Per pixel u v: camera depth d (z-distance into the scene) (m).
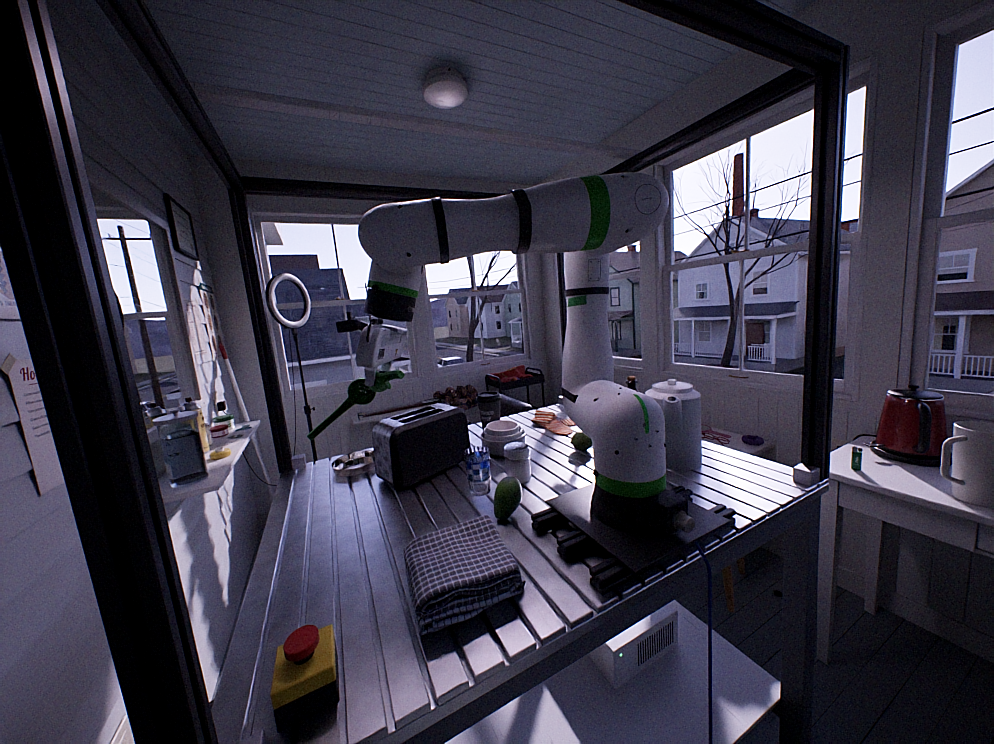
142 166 1.438
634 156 1.147
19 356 0.716
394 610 0.567
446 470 1.059
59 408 0.268
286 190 1.090
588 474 0.955
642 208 0.582
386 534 0.783
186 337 1.567
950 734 1.029
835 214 0.739
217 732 0.416
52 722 0.668
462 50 1.465
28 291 0.256
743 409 1.819
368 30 1.321
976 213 1.138
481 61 1.537
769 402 1.707
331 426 2.566
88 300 0.270
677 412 0.887
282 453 1.156
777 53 0.649
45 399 0.265
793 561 0.874
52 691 0.683
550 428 1.322
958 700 1.108
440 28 1.341
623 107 2.009
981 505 0.902
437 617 0.514
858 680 1.186
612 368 0.826
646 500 0.638
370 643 0.512
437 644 0.501
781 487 0.812
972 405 1.198
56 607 0.711
